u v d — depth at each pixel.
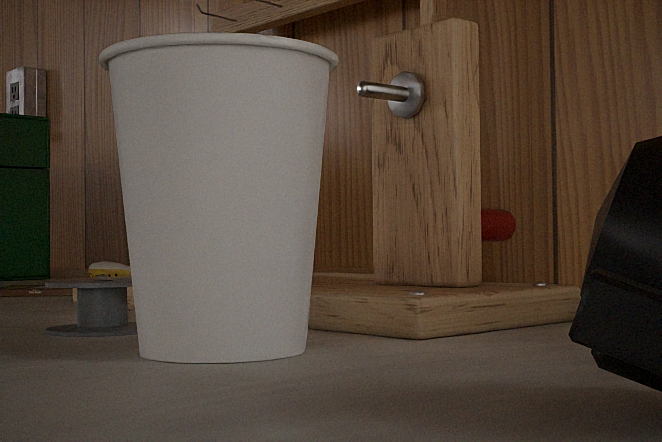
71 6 1.414
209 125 0.304
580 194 0.727
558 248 0.743
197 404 0.235
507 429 0.200
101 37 1.339
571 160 0.734
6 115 0.992
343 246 0.939
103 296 0.418
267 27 0.967
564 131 0.739
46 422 0.214
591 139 0.720
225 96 0.304
